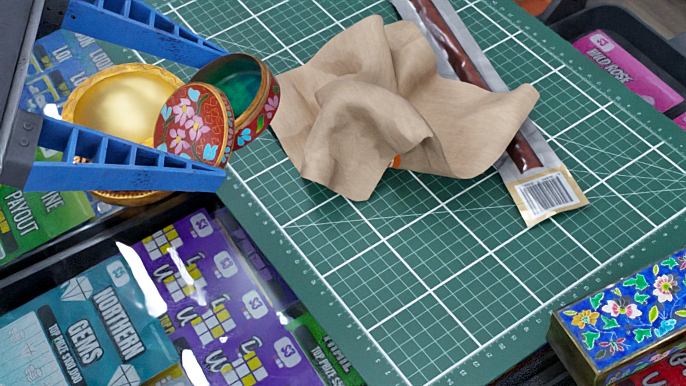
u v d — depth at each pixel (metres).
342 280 0.575
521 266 0.574
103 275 0.633
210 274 0.629
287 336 0.592
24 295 0.640
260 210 0.615
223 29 0.736
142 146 0.444
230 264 0.631
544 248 0.582
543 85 0.674
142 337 0.599
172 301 0.620
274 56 0.712
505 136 0.596
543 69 0.685
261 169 0.638
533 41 0.705
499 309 0.555
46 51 0.794
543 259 0.576
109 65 0.771
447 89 0.664
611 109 0.655
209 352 0.593
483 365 0.532
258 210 0.615
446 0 0.729
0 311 0.639
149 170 0.438
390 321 0.554
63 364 0.595
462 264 0.578
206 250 0.643
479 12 0.730
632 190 0.607
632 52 0.772
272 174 0.635
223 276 0.626
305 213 0.611
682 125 0.696
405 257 0.584
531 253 0.580
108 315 0.613
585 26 0.784
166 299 0.621
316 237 0.598
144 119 0.629
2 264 0.651
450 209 0.606
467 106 0.642
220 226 0.661
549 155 0.619
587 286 0.562
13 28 0.441
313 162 0.581
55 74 0.773
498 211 0.603
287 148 0.642
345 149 0.598
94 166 0.423
